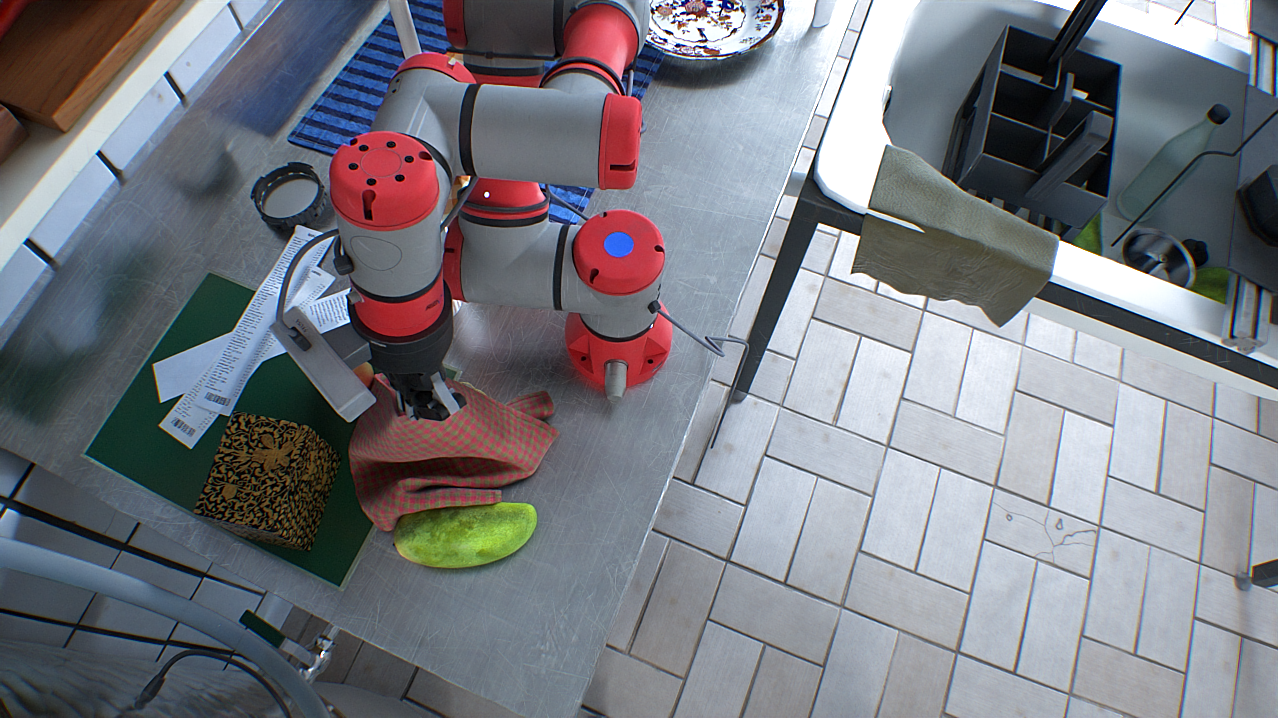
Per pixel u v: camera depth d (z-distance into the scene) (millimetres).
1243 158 986
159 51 541
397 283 486
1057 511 1622
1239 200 953
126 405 874
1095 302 991
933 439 1695
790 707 1457
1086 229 1249
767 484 1652
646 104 1077
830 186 1049
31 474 846
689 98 1082
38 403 808
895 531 1606
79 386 859
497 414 799
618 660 1497
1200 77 1207
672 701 1464
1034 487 1644
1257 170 977
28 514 861
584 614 778
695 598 1548
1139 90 1276
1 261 475
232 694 791
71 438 860
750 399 1738
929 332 1812
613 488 835
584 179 506
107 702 550
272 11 947
